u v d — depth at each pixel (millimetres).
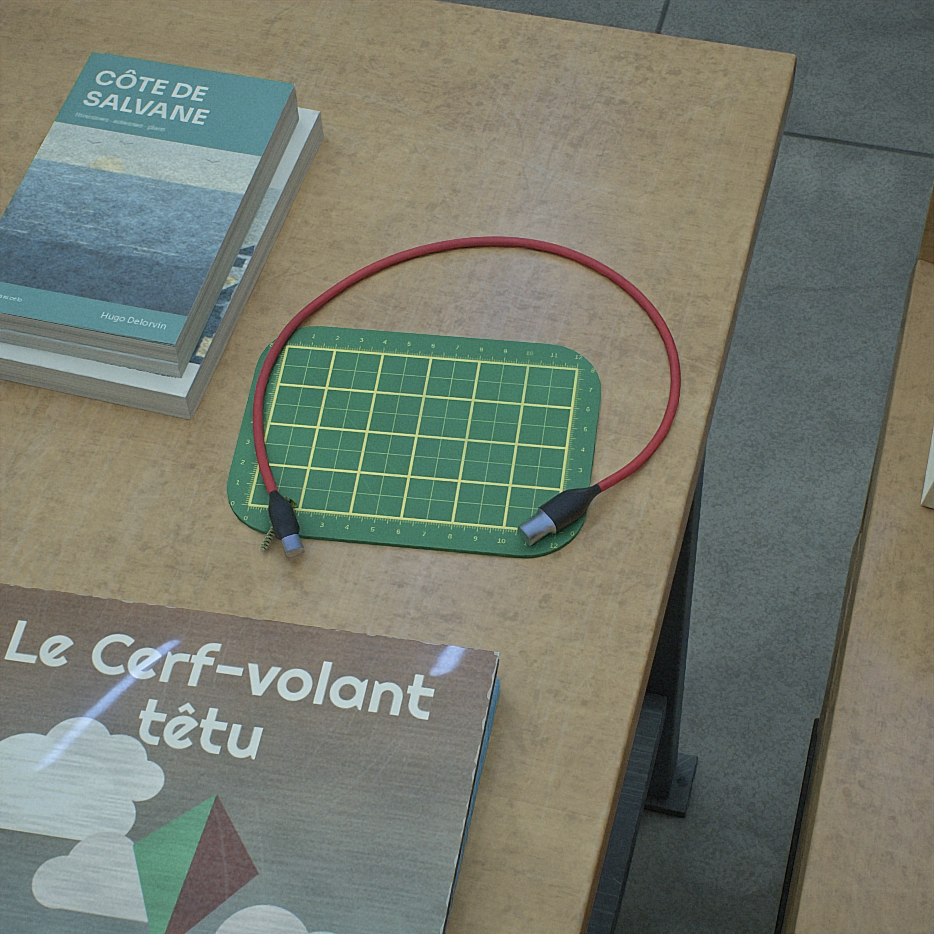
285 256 1079
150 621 916
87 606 922
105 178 1056
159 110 1085
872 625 1049
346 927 825
